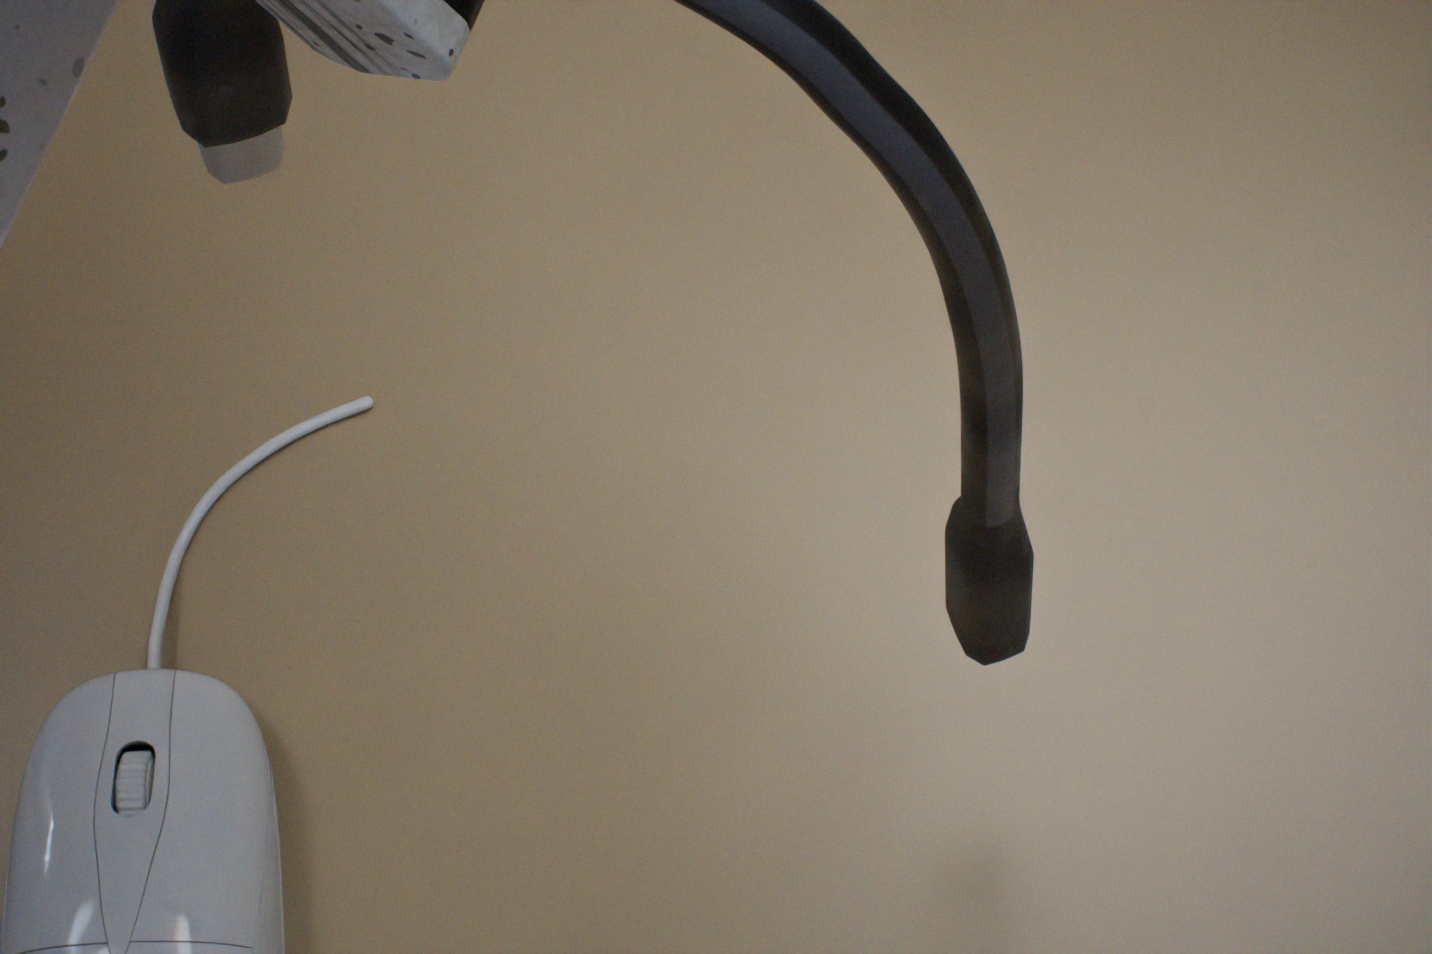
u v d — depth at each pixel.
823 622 0.582
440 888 0.571
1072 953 0.563
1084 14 0.615
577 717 0.579
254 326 0.604
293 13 0.367
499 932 0.568
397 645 0.584
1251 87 0.609
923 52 0.614
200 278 0.607
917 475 0.590
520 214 0.608
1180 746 0.573
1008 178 0.606
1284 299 0.596
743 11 0.363
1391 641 0.577
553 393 0.597
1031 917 0.565
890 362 0.596
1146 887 0.566
